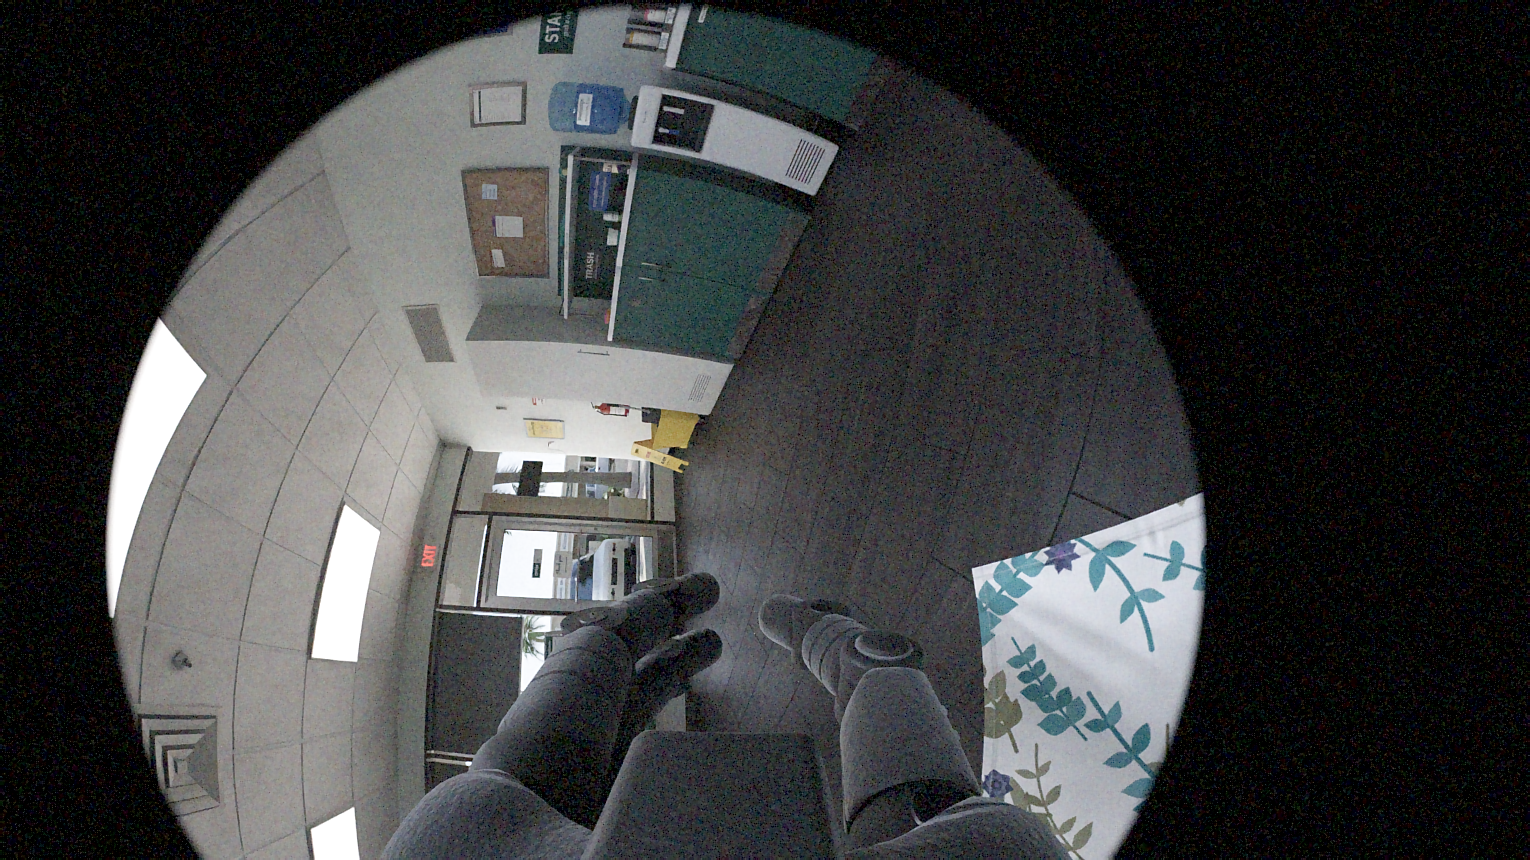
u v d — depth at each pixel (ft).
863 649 0.300
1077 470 1.345
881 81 1.540
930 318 2.453
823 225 3.798
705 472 9.814
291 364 4.136
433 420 10.952
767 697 5.633
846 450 3.985
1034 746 0.278
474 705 9.700
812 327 4.516
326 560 6.117
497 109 2.822
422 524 11.207
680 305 5.985
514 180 4.246
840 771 3.556
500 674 10.206
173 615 2.145
